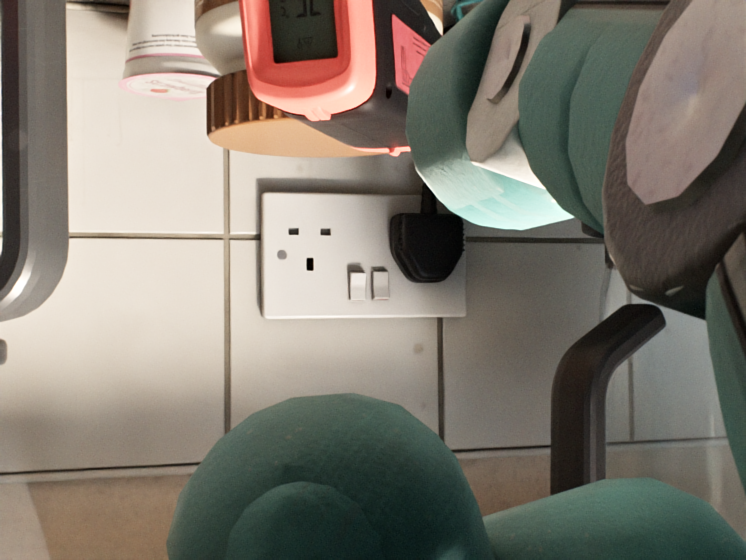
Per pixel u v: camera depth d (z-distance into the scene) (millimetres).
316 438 65
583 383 467
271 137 484
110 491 687
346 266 720
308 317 712
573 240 783
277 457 64
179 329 696
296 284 710
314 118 285
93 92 687
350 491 62
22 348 667
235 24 450
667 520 70
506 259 765
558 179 65
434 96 89
